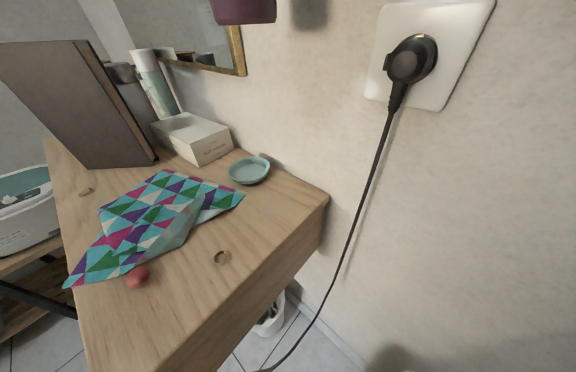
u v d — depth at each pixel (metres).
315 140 0.309
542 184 0.161
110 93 0.346
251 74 0.328
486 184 0.187
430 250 0.272
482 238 0.216
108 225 0.296
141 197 0.358
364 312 0.520
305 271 0.662
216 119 0.507
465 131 0.177
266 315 0.890
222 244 0.277
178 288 0.231
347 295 0.536
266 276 0.303
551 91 0.134
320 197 0.346
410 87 0.179
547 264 0.188
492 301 0.249
